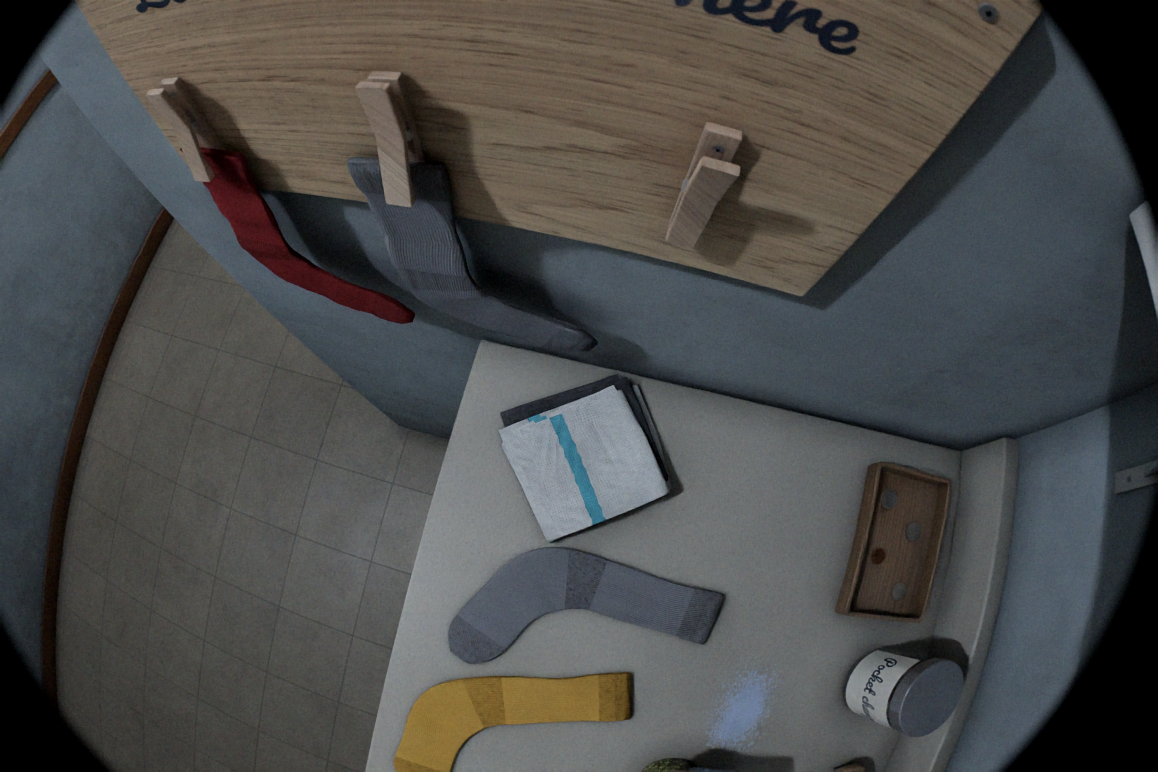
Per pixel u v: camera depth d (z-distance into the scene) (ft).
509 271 1.427
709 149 0.726
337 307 2.037
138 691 3.764
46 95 2.785
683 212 0.846
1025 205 0.635
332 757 3.794
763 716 1.535
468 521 1.750
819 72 0.545
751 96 0.625
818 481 1.811
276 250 1.345
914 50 0.448
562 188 0.942
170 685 3.856
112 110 0.919
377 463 4.735
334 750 3.824
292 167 1.029
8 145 2.539
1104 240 0.584
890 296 1.054
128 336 5.045
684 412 1.881
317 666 4.108
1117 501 0.936
